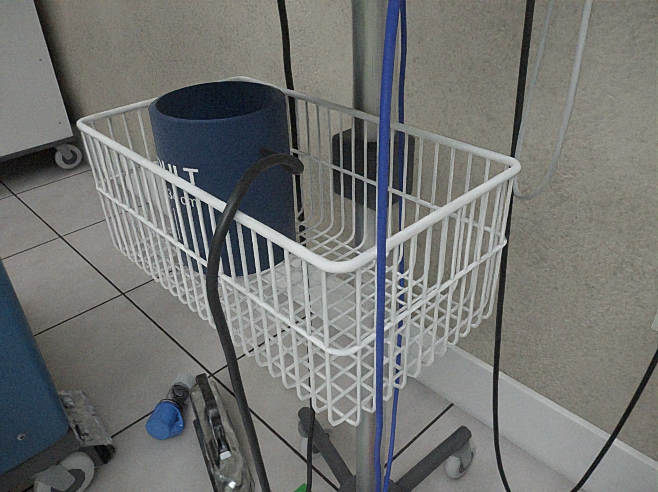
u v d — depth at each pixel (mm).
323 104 487
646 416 852
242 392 380
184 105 487
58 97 2057
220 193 438
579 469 976
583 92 727
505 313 976
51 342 1361
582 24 311
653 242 738
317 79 1088
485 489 994
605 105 713
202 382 1073
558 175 799
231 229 456
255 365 1272
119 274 1596
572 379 926
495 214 367
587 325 864
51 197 2021
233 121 412
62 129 2110
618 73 687
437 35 853
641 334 803
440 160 945
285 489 1007
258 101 493
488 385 1060
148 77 1607
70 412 1081
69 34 1906
